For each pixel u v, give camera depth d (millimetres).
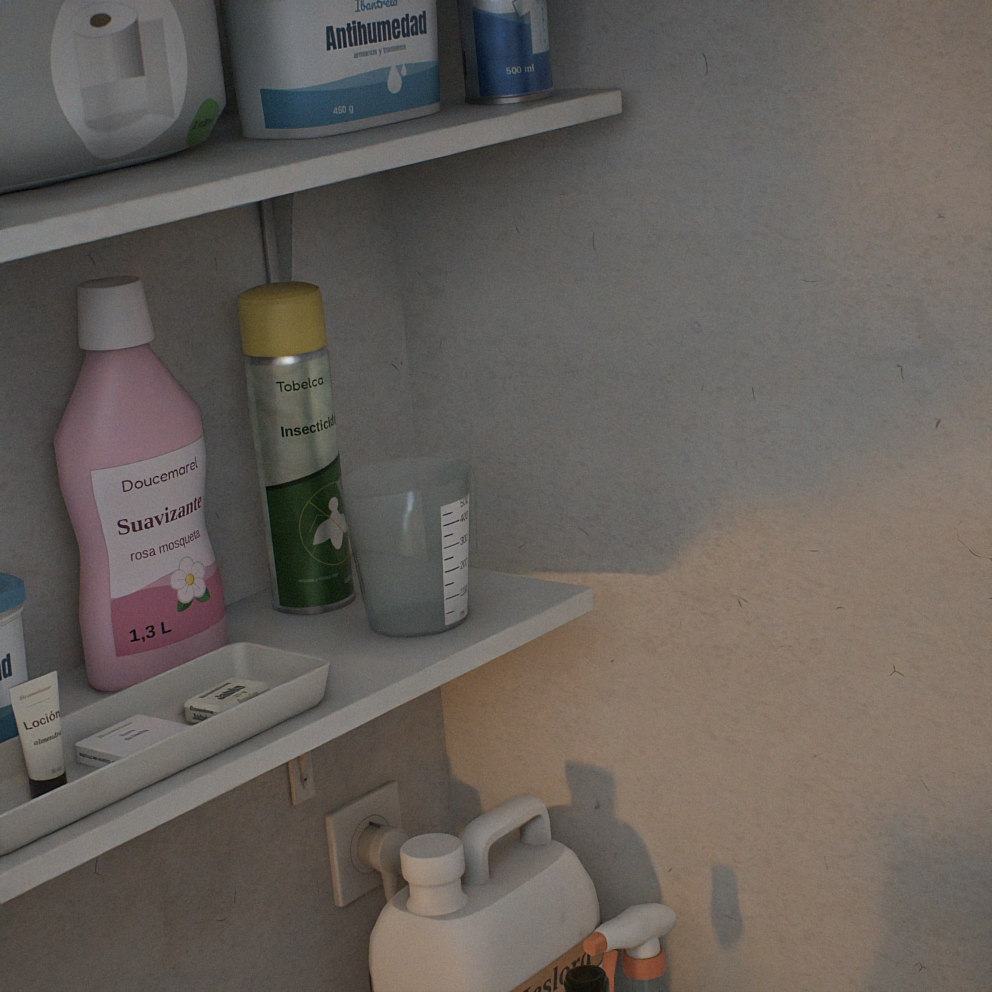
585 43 1717
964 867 1696
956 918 1713
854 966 1788
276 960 1879
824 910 1792
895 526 1655
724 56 1642
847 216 1612
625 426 1790
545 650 1909
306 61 1506
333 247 1838
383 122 1558
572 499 1846
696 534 1774
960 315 1576
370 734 1937
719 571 1769
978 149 1533
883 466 1648
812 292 1647
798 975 1827
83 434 1563
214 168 1420
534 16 1617
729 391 1718
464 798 2019
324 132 1525
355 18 1524
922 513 1638
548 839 1865
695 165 1683
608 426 1801
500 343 1850
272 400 1701
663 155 1699
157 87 1426
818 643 1727
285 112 1521
